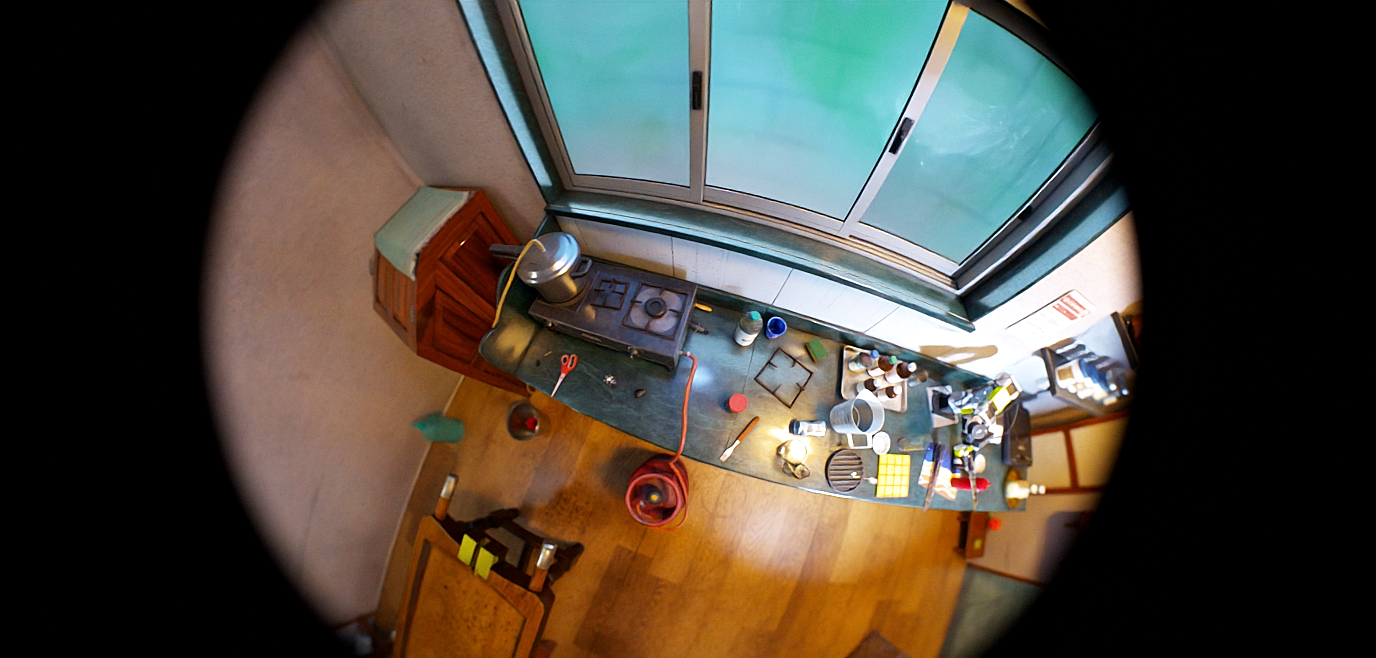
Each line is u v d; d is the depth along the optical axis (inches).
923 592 28.44
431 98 21.48
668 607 39.00
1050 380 13.97
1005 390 18.28
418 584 20.01
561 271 29.54
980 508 19.91
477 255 40.28
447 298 36.60
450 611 18.60
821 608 34.15
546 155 32.00
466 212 34.96
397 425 48.32
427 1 9.29
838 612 32.43
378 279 36.01
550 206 36.90
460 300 39.10
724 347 40.99
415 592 18.79
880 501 25.88
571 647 31.41
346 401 33.51
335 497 26.05
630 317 34.86
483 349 32.33
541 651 26.97
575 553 42.03
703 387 37.94
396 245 31.08
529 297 39.66
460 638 15.76
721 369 39.18
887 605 29.80
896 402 33.22
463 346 41.96
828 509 48.54
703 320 43.67
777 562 43.25
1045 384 18.68
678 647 32.36
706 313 44.32
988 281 19.71
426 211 35.04
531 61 19.85
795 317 38.67
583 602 39.39
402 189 38.95
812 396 35.75
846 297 30.84
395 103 22.33
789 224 31.31
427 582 20.96
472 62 16.72
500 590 22.11
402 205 40.42
